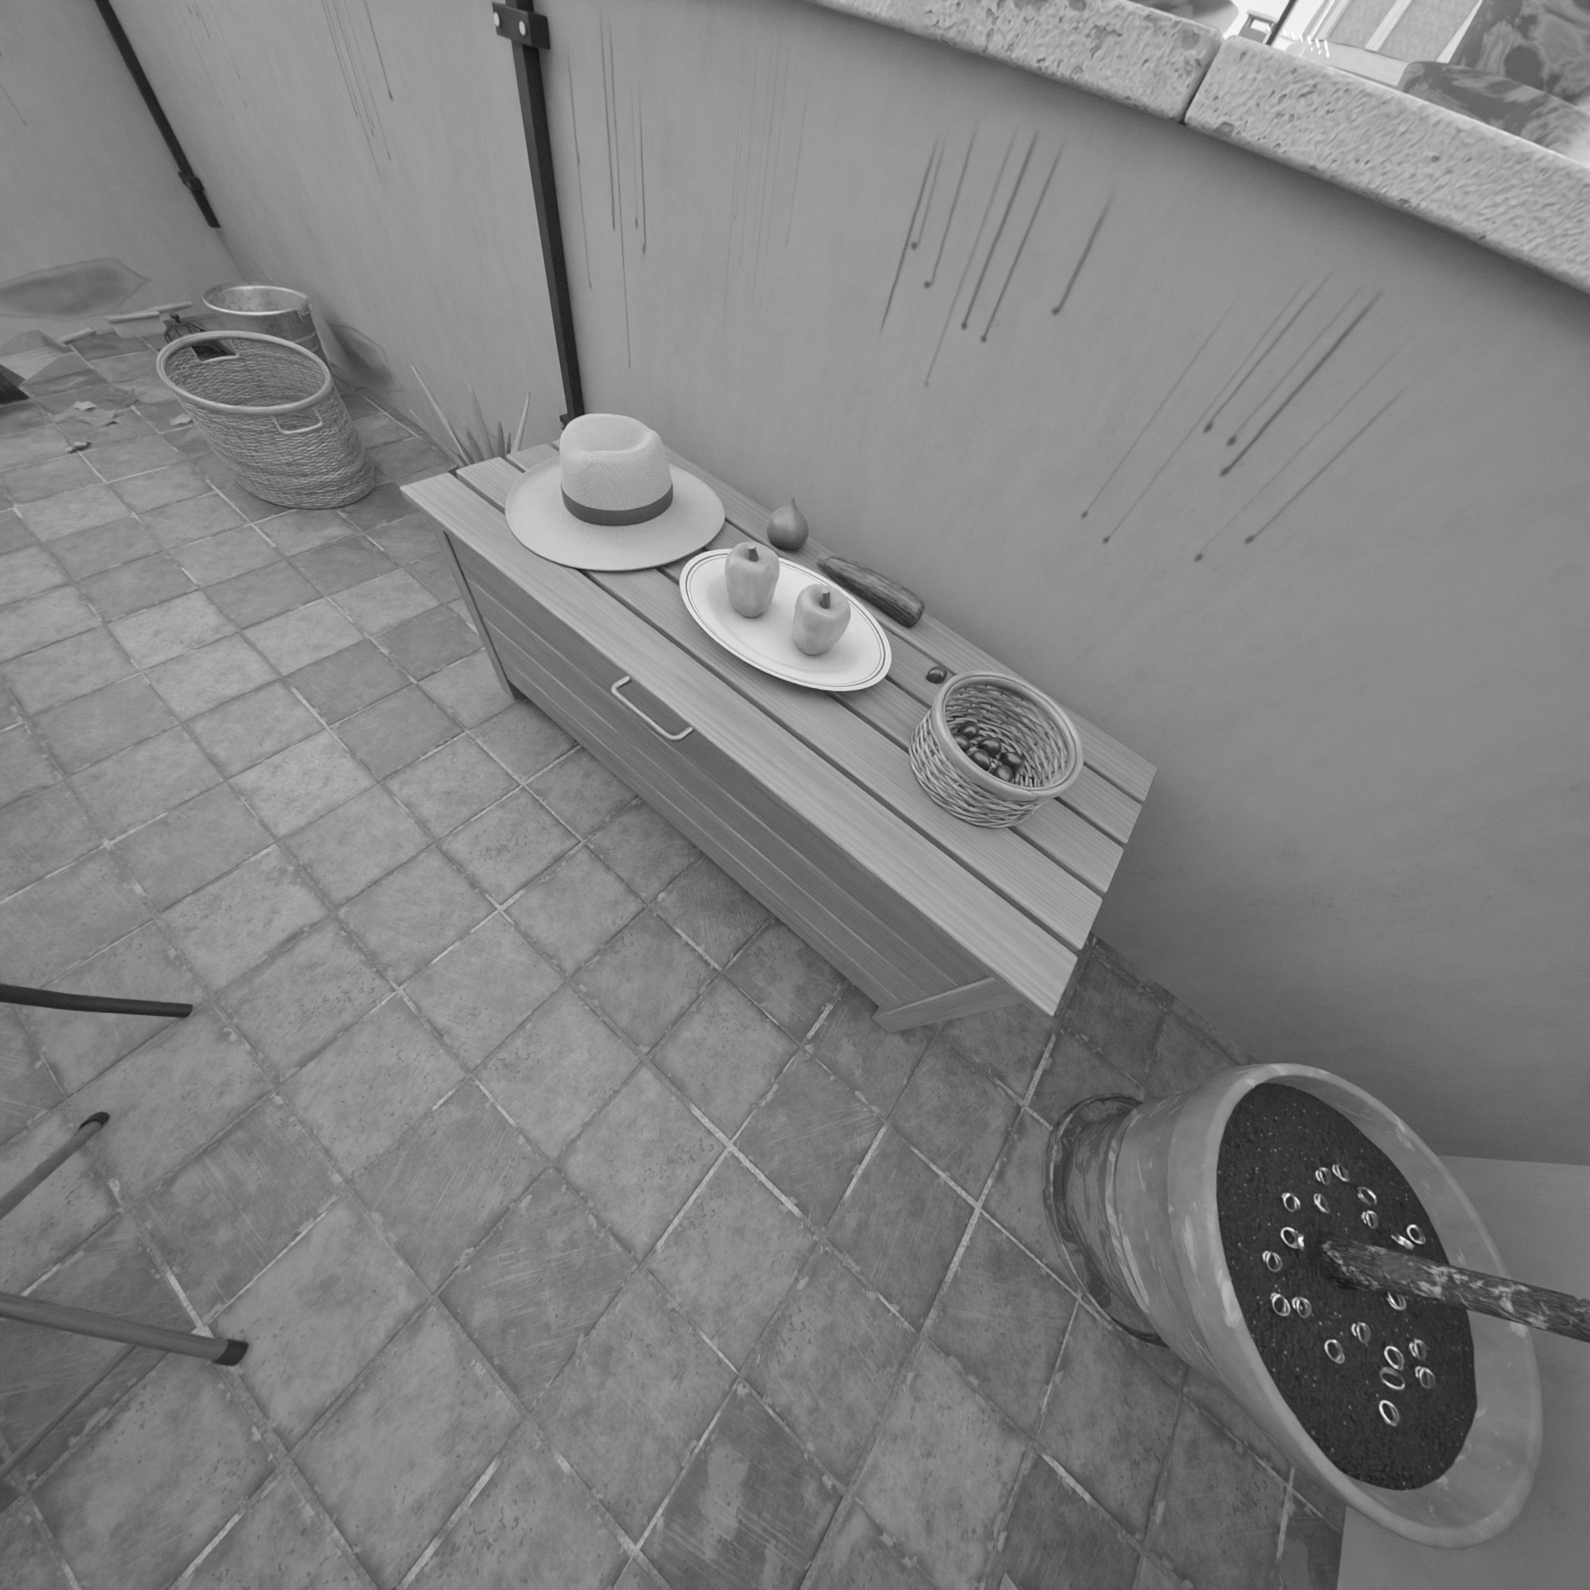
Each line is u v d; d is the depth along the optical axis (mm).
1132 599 680
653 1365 663
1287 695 633
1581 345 361
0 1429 524
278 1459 560
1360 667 570
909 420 718
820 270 667
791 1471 634
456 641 1229
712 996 920
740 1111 835
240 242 1658
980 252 557
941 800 623
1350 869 709
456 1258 681
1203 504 572
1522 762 527
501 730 1123
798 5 515
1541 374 381
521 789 1060
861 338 689
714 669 685
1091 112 445
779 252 684
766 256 697
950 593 846
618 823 1061
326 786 986
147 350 1638
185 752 966
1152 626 685
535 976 883
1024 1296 774
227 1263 634
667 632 702
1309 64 351
